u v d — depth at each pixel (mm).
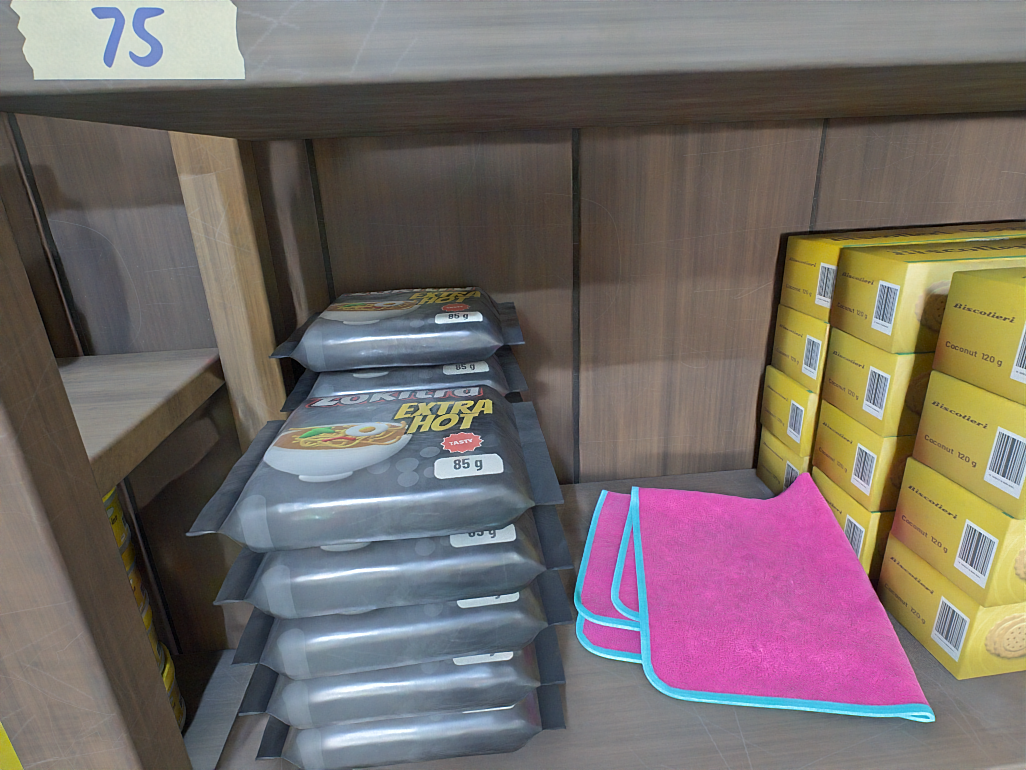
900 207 452
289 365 436
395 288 439
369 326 319
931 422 301
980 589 279
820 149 435
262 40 141
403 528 217
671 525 420
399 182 413
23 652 195
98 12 135
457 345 319
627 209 433
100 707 206
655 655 317
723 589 357
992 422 267
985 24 155
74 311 426
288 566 223
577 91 183
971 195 455
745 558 383
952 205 456
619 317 462
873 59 155
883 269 326
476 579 227
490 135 407
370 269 432
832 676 299
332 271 432
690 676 305
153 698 231
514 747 265
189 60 140
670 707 293
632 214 435
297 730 263
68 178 392
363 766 264
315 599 223
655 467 513
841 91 221
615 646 327
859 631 320
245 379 415
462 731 260
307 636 231
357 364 320
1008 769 258
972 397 276
